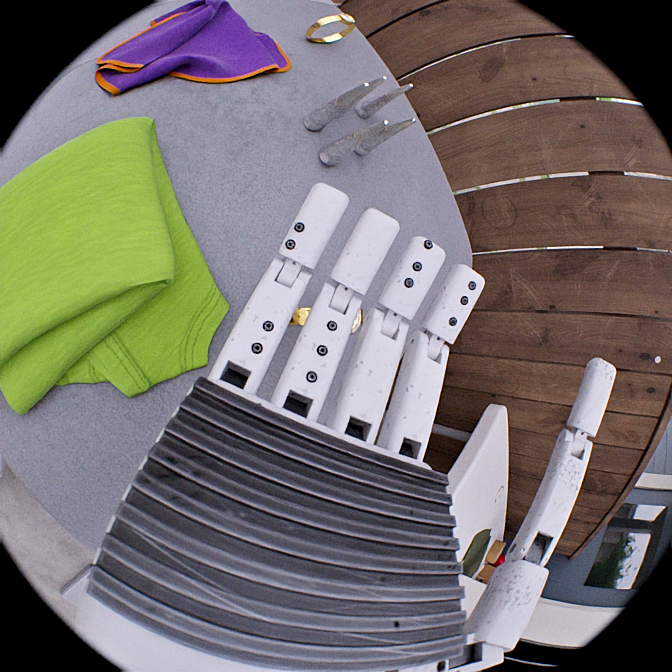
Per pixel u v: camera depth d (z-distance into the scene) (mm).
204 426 53
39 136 58
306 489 52
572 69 137
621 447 474
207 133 155
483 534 664
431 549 51
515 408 745
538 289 507
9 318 64
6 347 64
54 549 393
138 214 107
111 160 89
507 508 1084
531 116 286
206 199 166
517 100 280
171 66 105
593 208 311
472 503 530
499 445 590
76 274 91
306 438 63
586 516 684
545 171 345
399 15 247
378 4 236
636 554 483
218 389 61
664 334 277
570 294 451
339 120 229
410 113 304
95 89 76
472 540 604
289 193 206
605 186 263
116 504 132
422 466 77
